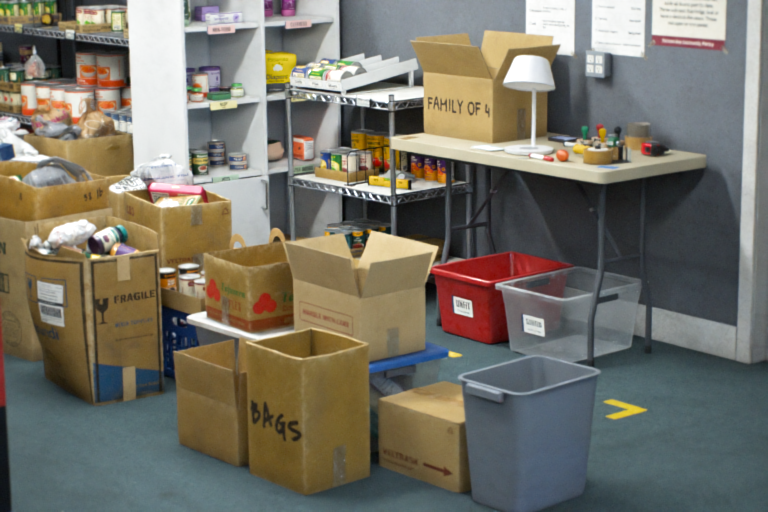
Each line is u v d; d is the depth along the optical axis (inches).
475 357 263.98
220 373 214.33
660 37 263.84
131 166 340.22
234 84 313.99
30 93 373.54
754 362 259.06
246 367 227.53
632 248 274.54
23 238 260.28
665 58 263.75
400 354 220.13
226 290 234.57
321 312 221.22
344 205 331.08
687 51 260.21
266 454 209.42
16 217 264.16
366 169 305.43
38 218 261.13
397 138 277.82
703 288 264.26
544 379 207.91
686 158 254.49
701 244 263.35
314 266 219.96
